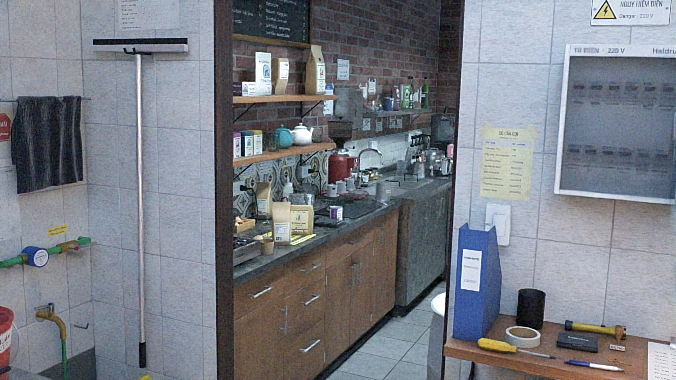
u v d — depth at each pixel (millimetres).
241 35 3450
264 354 2899
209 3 2203
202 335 2430
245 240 2835
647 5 1624
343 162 4357
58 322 2373
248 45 3562
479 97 1849
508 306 1898
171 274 2453
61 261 2497
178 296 2453
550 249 1822
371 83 5259
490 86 1831
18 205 2291
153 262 2484
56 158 2317
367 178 5102
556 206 1798
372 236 4018
